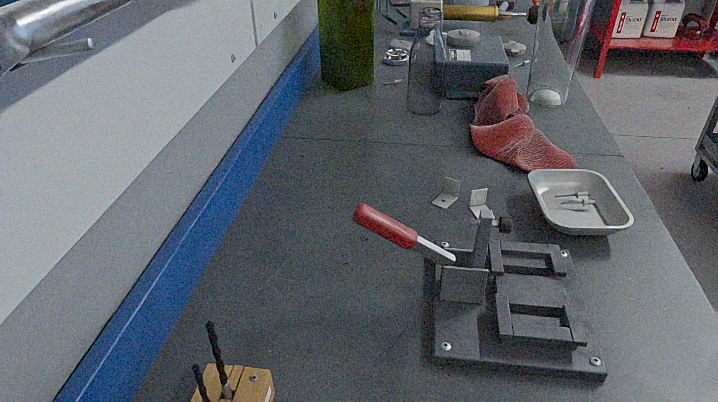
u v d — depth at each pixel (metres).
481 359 0.403
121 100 0.326
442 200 0.604
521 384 0.397
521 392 0.391
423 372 0.407
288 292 0.482
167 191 0.460
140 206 0.417
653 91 3.121
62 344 0.334
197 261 0.488
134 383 0.389
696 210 2.101
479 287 0.440
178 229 0.467
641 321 0.448
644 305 0.464
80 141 0.290
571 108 0.814
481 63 0.834
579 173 0.606
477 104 0.781
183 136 0.484
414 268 0.508
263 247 0.537
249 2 0.545
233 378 0.369
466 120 0.783
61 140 0.274
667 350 0.422
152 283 0.409
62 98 0.273
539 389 0.393
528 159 0.677
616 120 2.797
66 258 0.332
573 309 0.424
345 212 0.588
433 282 0.488
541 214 0.580
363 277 0.498
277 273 0.504
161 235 0.455
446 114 0.801
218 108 0.562
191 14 0.414
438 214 0.583
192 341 0.435
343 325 0.448
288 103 0.777
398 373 0.407
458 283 0.441
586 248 0.530
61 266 0.328
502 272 0.463
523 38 1.115
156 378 0.405
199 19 0.429
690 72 3.375
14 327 0.292
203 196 0.511
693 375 0.402
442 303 0.452
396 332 0.441
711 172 2.343
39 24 0.198
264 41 0.705
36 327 0.309
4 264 0.242
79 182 0.291
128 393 0.381
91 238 0.356
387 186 0.632
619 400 0.385
